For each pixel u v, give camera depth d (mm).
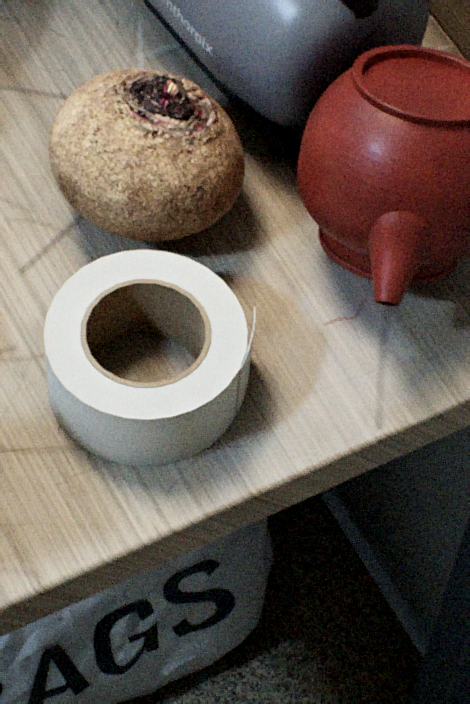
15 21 949
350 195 808
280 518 1421
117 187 824
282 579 1395
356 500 1412
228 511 815
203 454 825
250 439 830
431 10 962
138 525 805
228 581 1271
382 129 798
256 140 917
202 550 1231
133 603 1219
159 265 827
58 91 926
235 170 850
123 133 826
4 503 807
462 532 1247
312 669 1359
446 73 837
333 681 1355
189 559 1231
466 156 800
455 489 1230
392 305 819
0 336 851
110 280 822
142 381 842
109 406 789
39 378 841
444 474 1237
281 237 887
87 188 828
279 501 833
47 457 820
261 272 876
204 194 836
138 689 1303
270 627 1374
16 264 872
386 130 798
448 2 943
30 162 903
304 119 877
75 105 845
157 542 805
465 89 828
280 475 821
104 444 810
